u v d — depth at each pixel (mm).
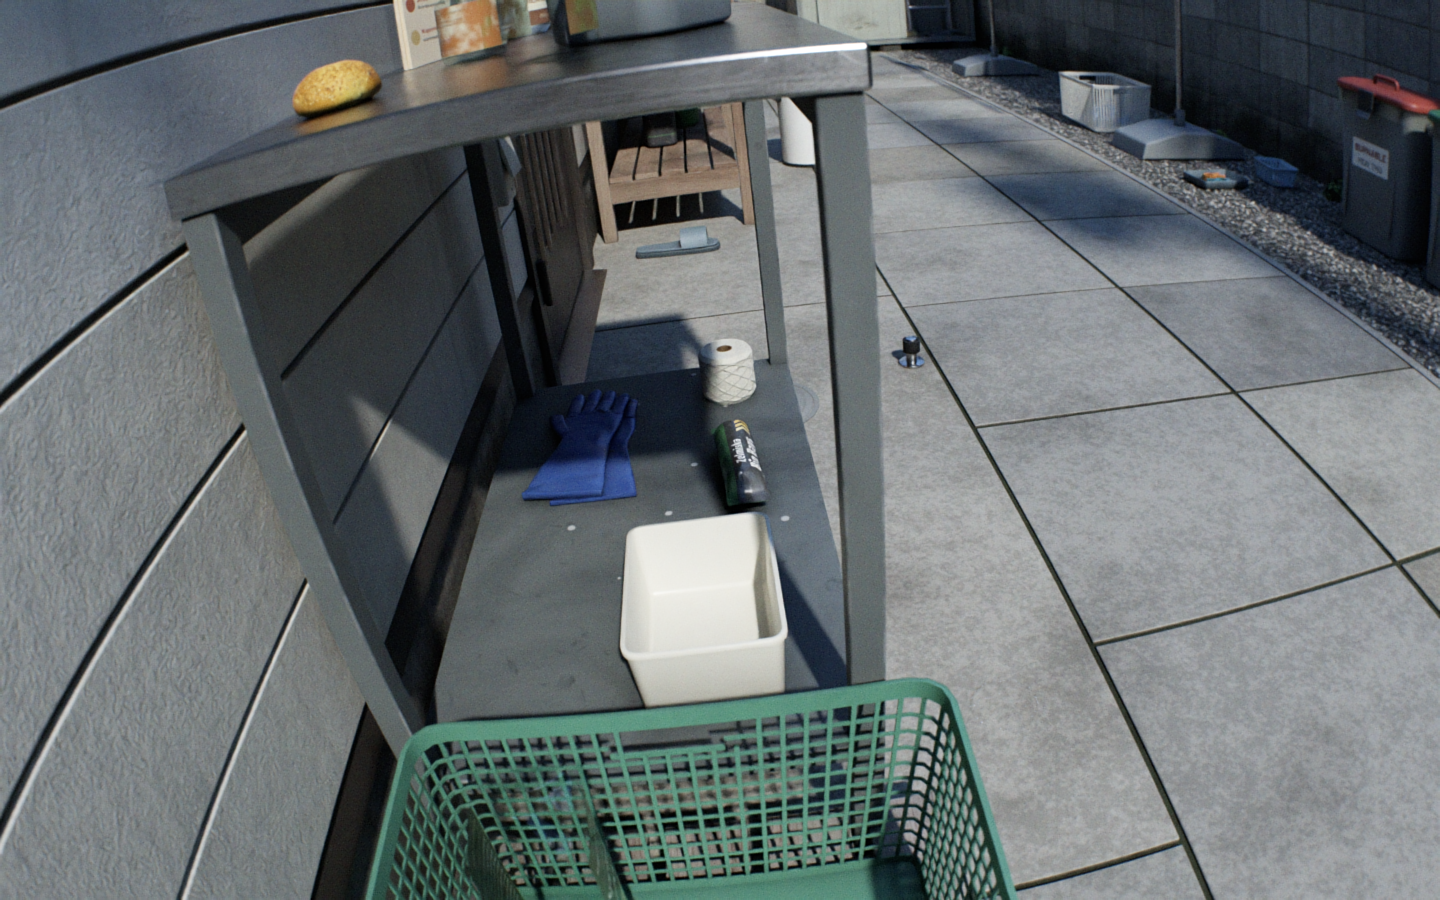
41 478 362
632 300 2398
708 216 3031
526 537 1098
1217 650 1063
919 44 7700
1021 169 3279
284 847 550
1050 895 802
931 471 1531
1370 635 1011
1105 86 3731
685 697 805
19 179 341
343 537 779
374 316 921
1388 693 912
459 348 1244
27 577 338
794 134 3474
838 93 489
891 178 3268
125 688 410
